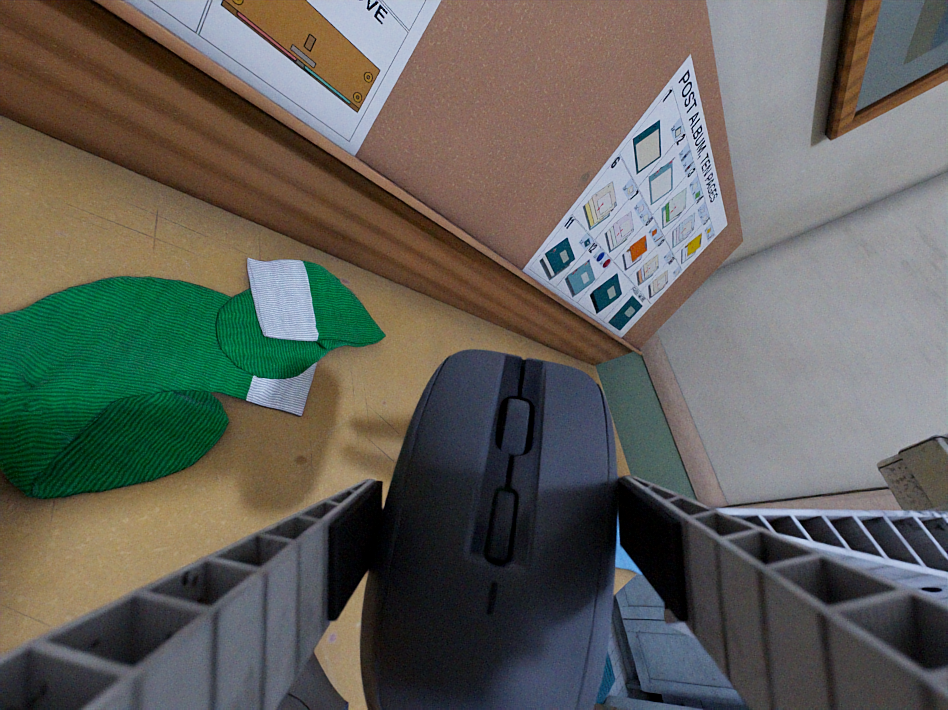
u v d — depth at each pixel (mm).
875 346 793
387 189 313
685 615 70
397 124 297
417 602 76
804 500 800
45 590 175
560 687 72
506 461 90
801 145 637
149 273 259
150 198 279
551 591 76
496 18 285
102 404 197
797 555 58
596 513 89
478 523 81
